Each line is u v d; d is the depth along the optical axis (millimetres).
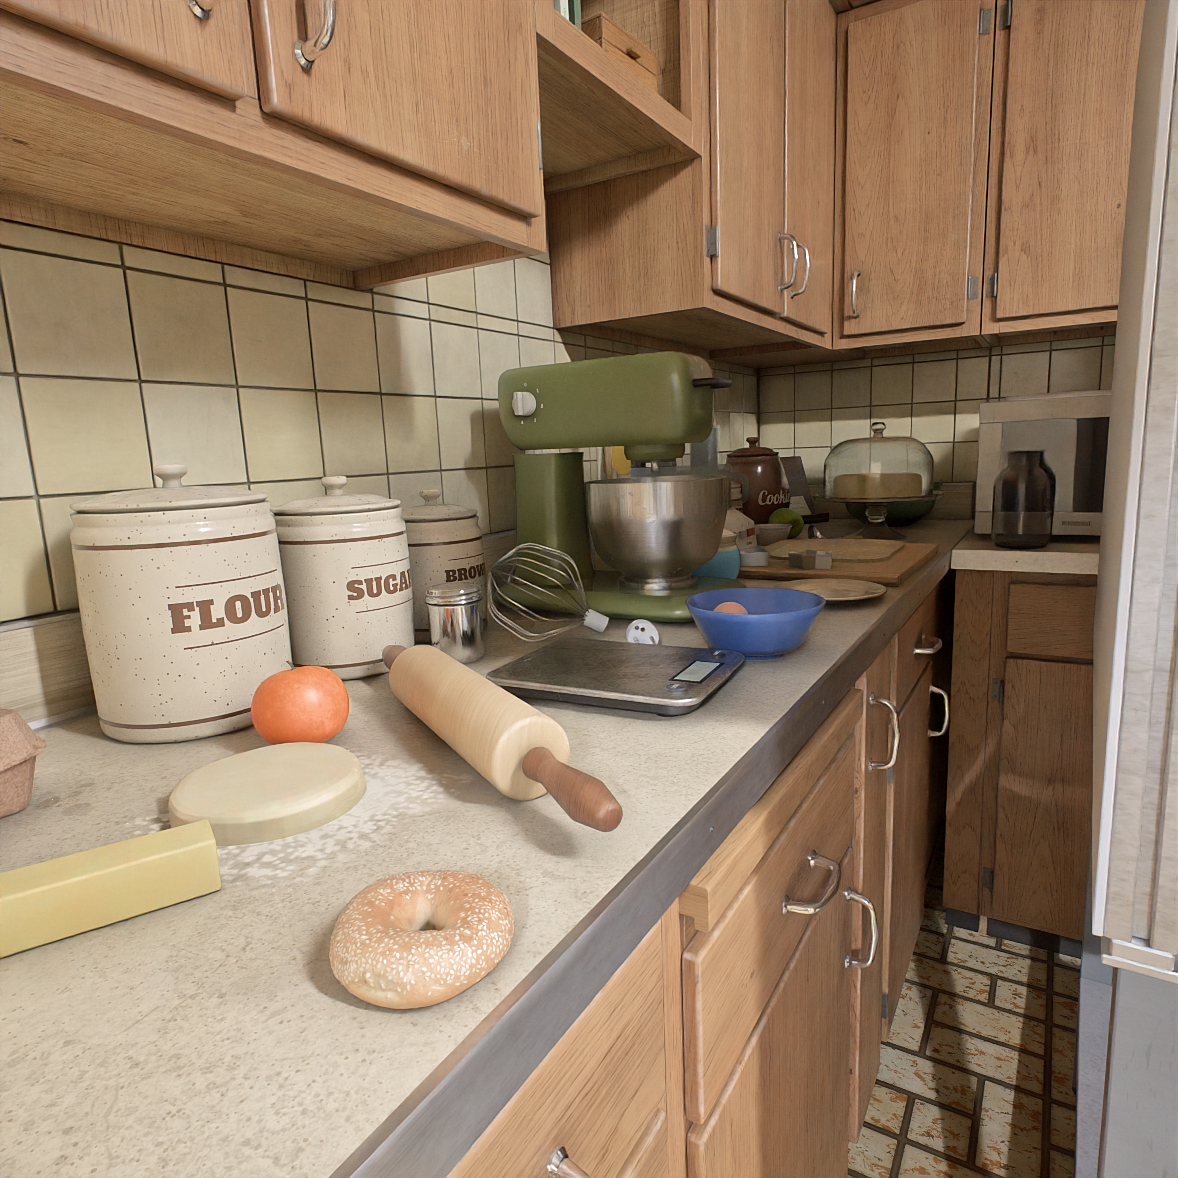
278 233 840
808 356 2093
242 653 682
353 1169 260
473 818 506
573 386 1080
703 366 1056
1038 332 1971
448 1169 299
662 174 1269
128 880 405
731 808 551
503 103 778
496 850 464
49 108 530
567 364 1087
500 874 438
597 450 1569
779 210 1510
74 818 532
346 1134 274
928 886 1997
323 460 995
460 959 335
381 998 330
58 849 489
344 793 519
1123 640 472
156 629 644
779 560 1422
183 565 644
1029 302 1712
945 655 1951
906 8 1738
